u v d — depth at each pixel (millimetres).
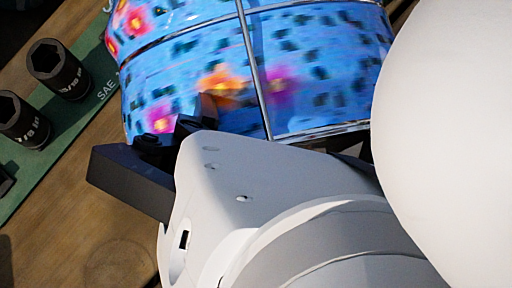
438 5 167
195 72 455
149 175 362
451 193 153
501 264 154
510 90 144
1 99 892
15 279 942
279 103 448
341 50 458
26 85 981
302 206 291
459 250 158
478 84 148
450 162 151
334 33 460
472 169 149
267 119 441
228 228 296
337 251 257
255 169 339
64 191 952
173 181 362
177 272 329
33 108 915
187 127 401
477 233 153
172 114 461
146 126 474
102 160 369
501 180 146
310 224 278
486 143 147
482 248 154
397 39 177
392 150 163
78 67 914
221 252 296
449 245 160
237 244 295
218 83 450
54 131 961
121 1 486
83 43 975
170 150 394
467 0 160
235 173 332
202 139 365
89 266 934
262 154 357
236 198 313
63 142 957
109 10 521
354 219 275
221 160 343
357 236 264
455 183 152
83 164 955
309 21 457
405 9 971
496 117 145
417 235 168
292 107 449
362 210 290
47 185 956
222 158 345
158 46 468
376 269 245
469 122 149
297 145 448
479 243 154
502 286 158
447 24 160
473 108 148
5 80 985
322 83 452
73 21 987
